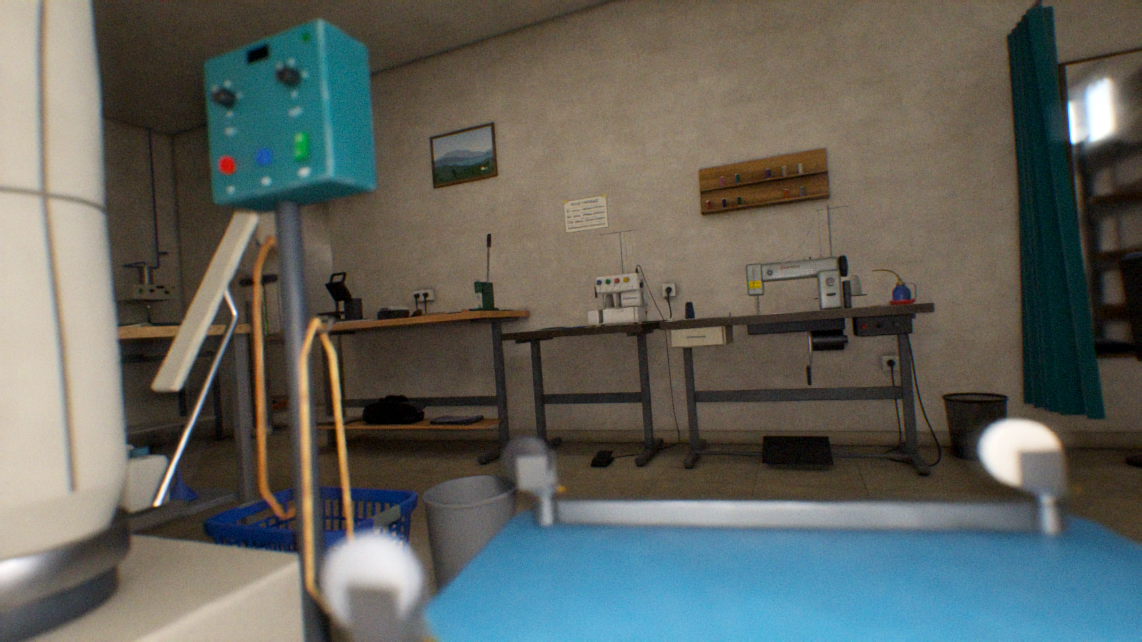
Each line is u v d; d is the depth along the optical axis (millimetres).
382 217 4212
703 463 2874
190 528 2435
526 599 564
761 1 3160
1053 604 485
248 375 4792
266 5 3275
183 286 5091
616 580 591
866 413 2998
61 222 786
